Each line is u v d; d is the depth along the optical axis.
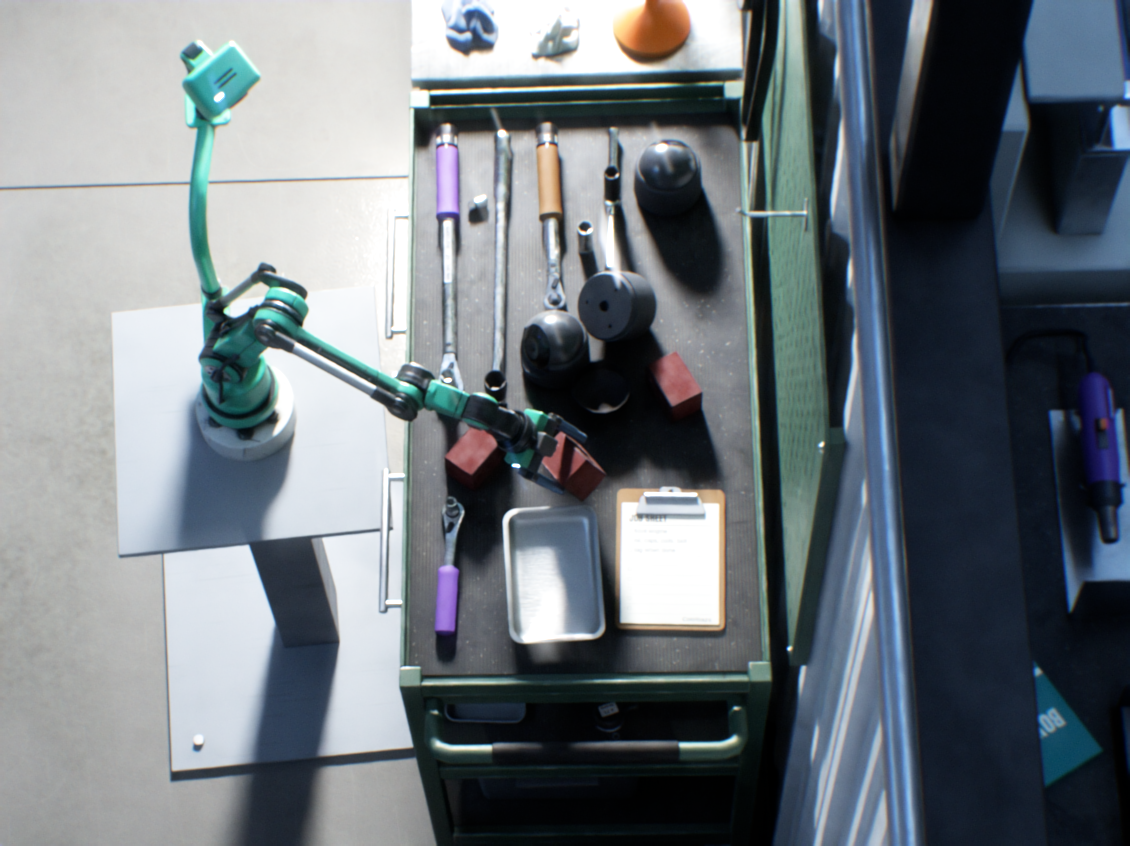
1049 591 3.427
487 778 3.979
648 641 3.463
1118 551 3.439
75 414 4.671
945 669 2.129
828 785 3.005
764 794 4.275
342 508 3.664
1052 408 3.538
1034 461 3.507
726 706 3.785
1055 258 3.623
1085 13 3.341
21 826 4.351
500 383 3.595
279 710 4.388
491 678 3.460
